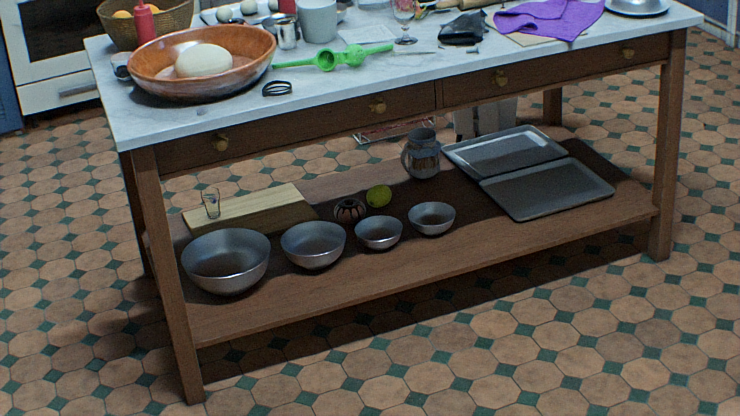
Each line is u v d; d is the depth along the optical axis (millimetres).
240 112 2314
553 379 2669
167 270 2472
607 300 2969
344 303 2742
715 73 4459
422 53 2554
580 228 2974
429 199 3208
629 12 2697
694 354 2696
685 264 3098
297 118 2433
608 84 4420
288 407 2662
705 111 4098
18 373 2868
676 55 2766
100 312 3132
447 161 3434
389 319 2985
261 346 2915
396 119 2539
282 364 2832
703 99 4208
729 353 2681
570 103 4264
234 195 3763
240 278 2707
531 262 3192
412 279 2810
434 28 2719
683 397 2543
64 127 4501
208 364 2855
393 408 2625
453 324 2935
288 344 2914
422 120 4135
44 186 3974
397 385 2709
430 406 2620
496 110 3701
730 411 2469
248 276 2721
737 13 4631
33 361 2918
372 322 2978
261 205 3219
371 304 3062
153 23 2594
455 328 2917
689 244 3199
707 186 3529
